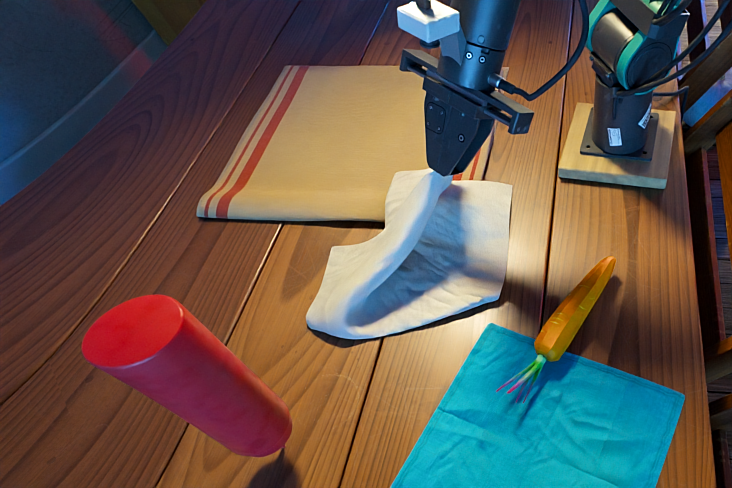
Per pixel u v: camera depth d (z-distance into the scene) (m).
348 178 0.693
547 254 0.615
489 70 0.493
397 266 0.569
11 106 1.748
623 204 0.652
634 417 0.496
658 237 0.619
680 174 0.676
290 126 0.759
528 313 0.569
